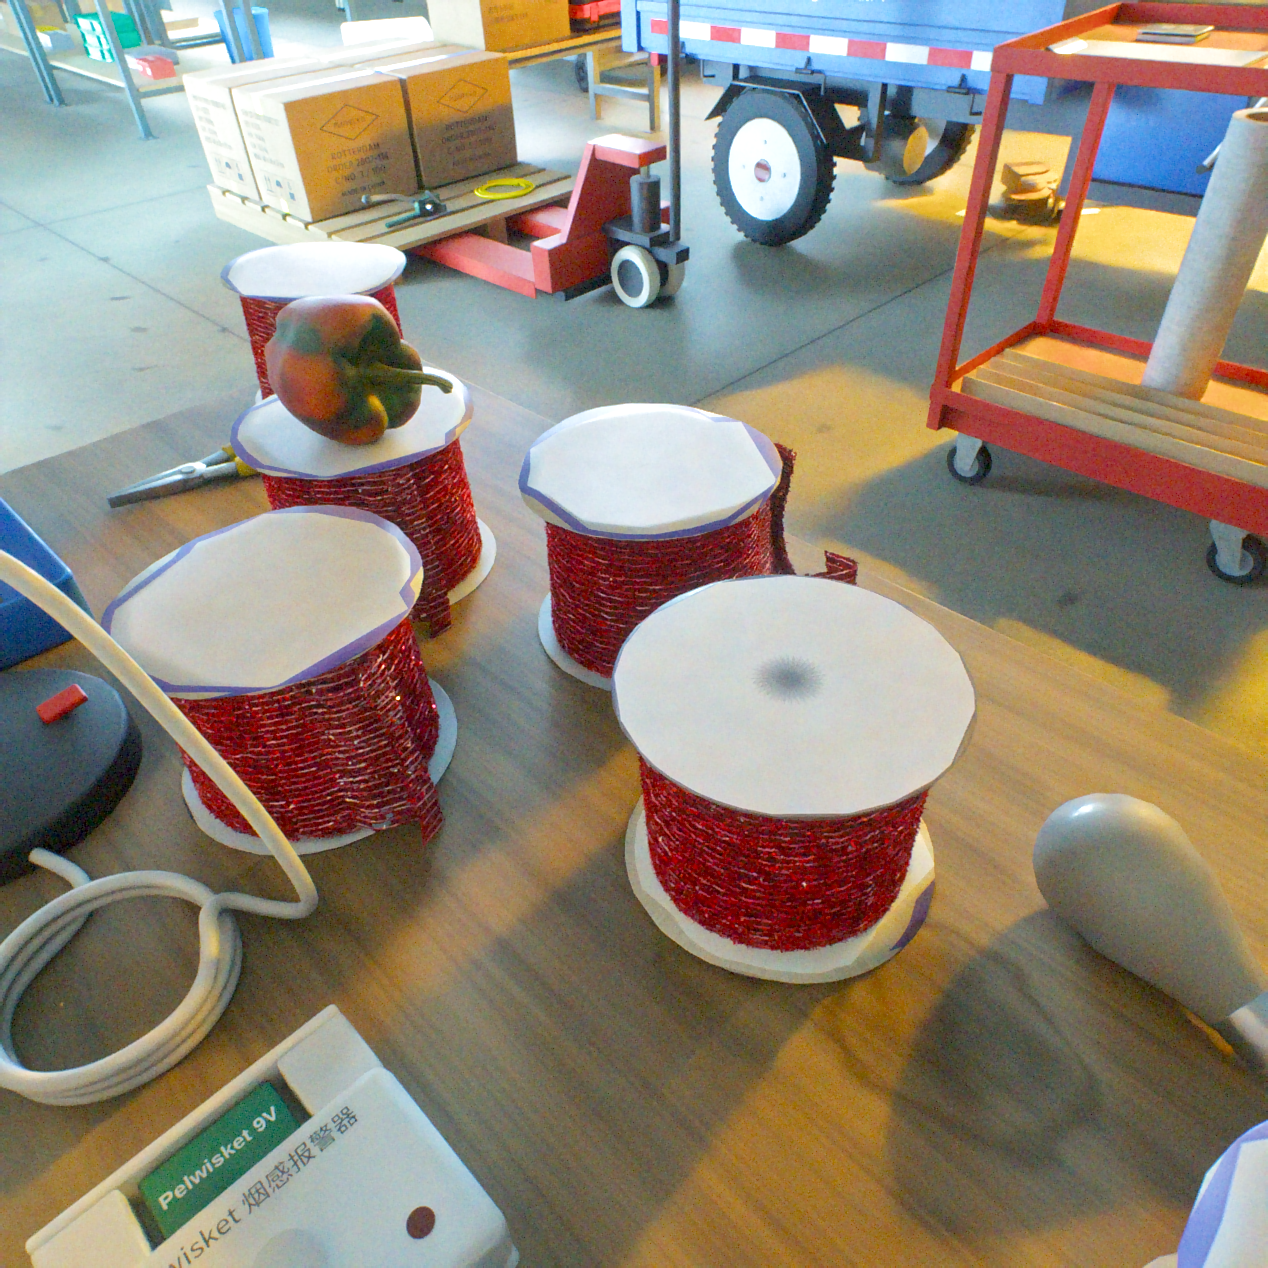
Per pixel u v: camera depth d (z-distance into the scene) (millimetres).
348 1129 322
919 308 2910
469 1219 300
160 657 405
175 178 4380
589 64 4764
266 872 445
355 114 3368
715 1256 319
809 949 396
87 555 652
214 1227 302
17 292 3340
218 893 437
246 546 467
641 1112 355
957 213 3544
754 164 3257
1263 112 1721
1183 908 356
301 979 403
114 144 4891
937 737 347
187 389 2708
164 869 449
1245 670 1660
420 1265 291
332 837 456
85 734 487
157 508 695
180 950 416
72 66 5313
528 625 574
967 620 559
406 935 416
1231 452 1764
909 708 359
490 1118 356
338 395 502
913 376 2570
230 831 463
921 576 1903
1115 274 3027
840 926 390
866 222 3527
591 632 521
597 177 2897
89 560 647
